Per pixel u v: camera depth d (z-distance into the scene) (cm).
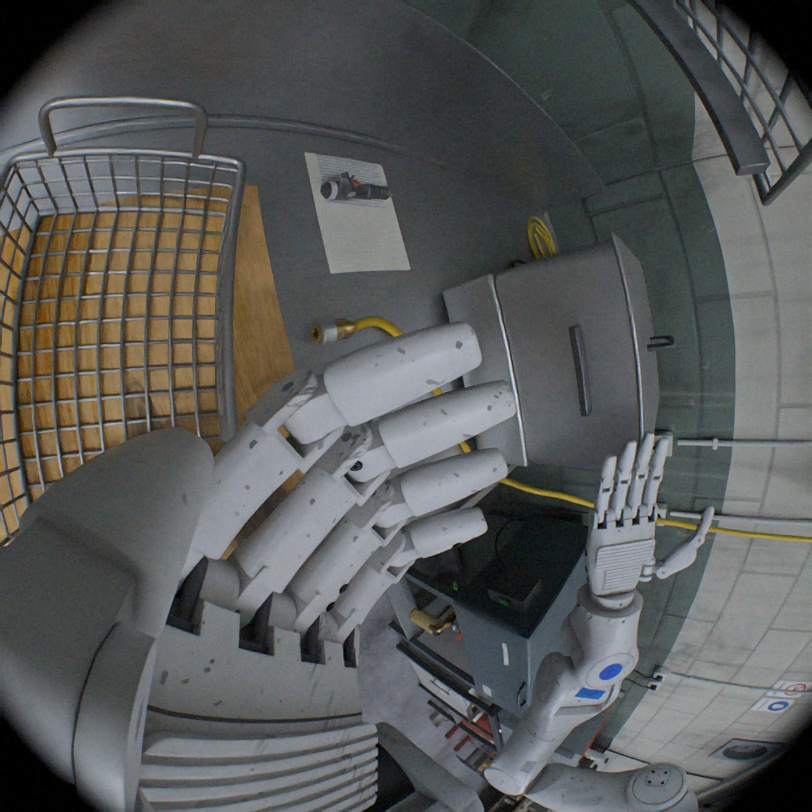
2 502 9.2
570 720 22.0
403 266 38.4
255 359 26.1
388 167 36.6
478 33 16.6
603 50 16.0
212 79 14.2
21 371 11.3
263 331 26.5
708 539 63.0
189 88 13.9
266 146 24.8
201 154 14.0
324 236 30.7
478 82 23.7
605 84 22.7
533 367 34.7
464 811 16.2
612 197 60.4
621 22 10.4
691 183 42.5
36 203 9.5
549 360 32.8
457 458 8.1
